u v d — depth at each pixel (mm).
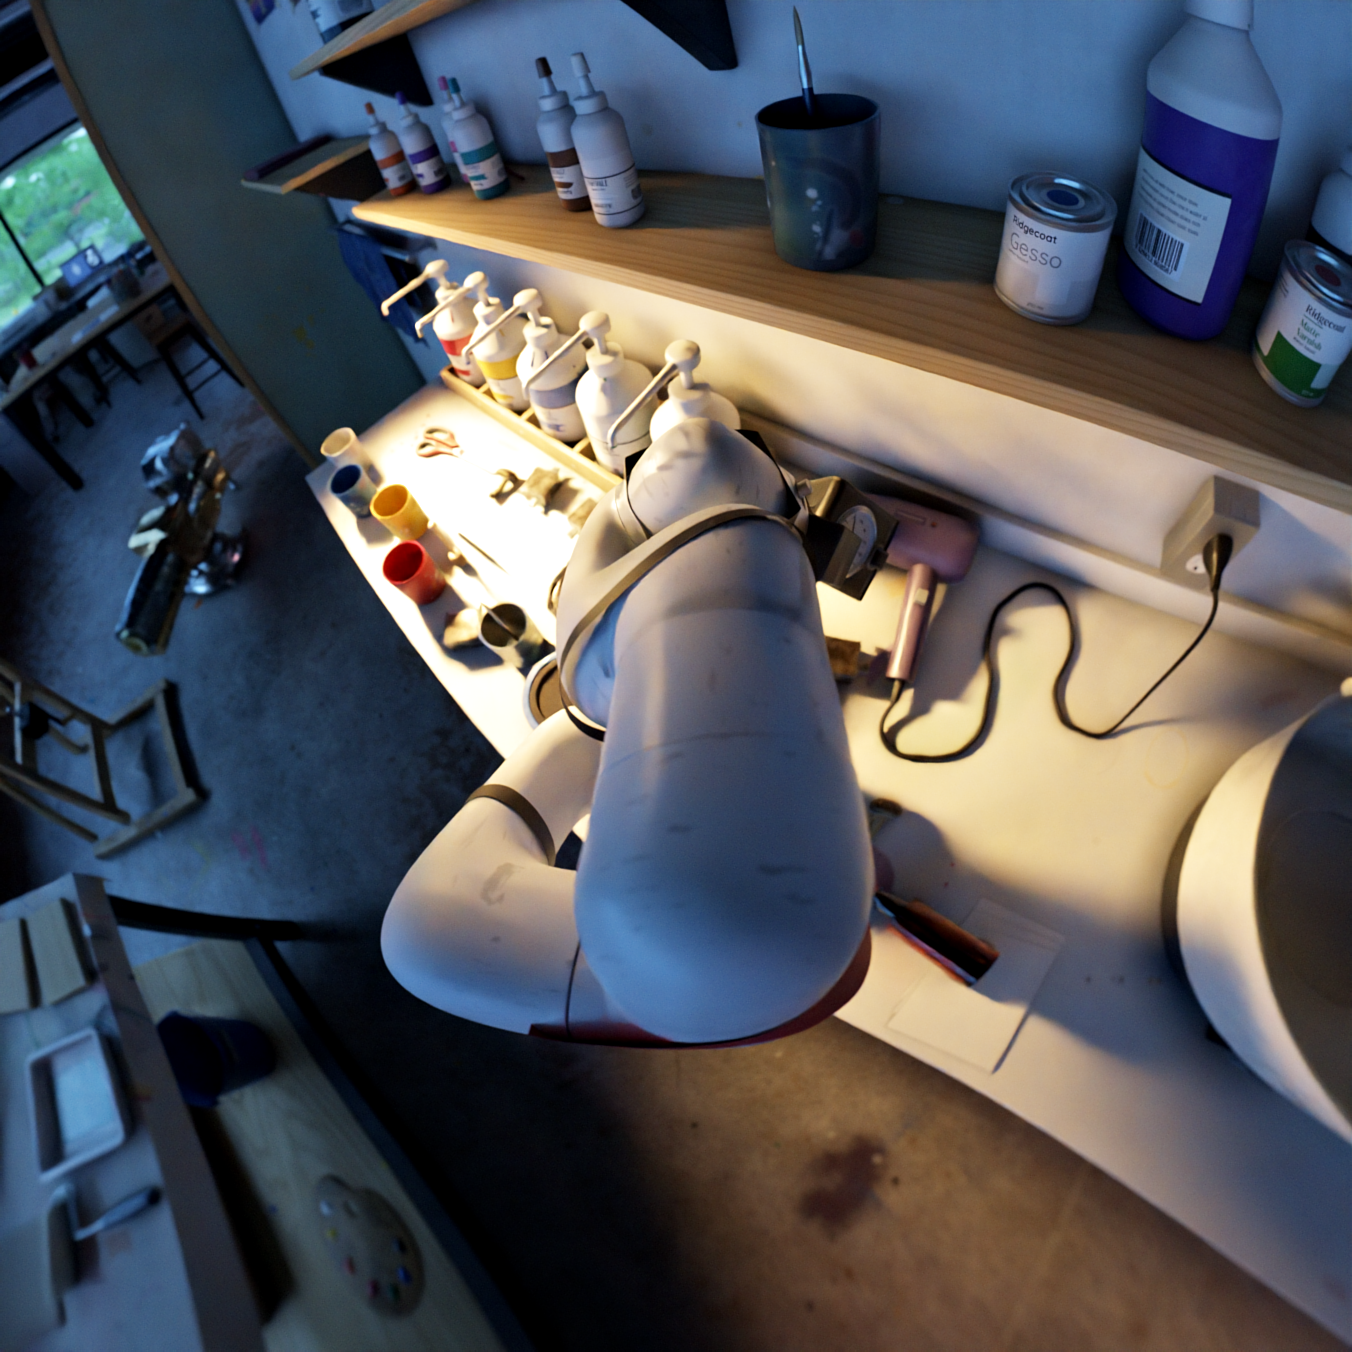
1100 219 183
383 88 819
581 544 269
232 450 2751
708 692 114
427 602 676
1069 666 290
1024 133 276
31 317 4366
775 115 353
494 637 571
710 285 375
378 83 811
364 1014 438
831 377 567
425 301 1587
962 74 293
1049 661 310
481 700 539
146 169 1376
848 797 77
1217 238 119
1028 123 270
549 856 166
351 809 1026
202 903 700
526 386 591
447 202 752
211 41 1400
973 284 274
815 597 160
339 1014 427
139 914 373
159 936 540
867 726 369
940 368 251
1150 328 178
